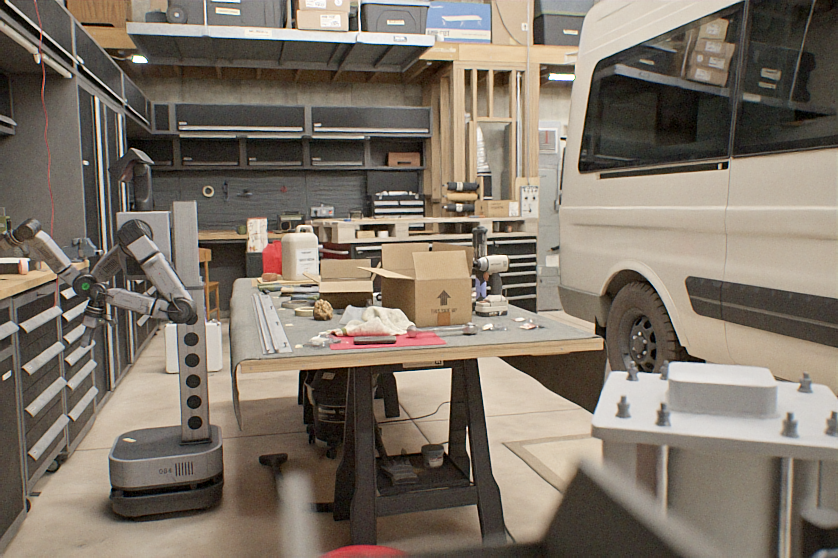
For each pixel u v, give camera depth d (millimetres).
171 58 6367
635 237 4206
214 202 7800
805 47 5249
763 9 3208
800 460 1242
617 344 4510
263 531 2744
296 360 2110
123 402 4595
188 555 2561
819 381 2923
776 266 3089
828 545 717
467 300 2613
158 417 4256
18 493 2740
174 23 5338
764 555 1240
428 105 8284
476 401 2611
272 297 3476
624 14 4455
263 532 2735
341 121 7519
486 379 5081
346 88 8088
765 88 3164
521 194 7225
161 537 2704
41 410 3076
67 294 3500
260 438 3846
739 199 3306
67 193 3982
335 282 3047
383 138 7906
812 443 1154
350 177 8114
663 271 3920
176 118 7142
